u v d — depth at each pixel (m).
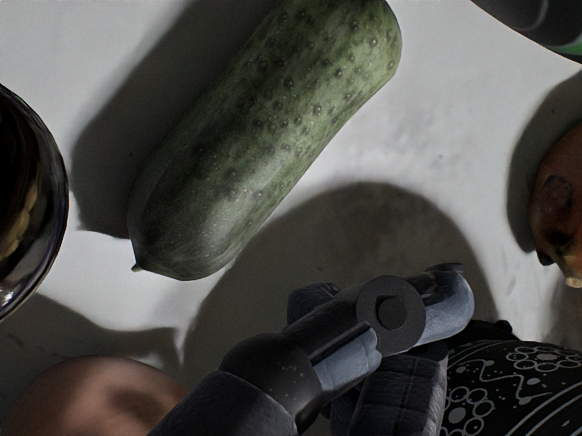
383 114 0.506
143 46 0.437
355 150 0.505
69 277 0.455
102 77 0.433
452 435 0.483
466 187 0.547
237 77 0.428
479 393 0.493
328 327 0.235
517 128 0.550
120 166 0.449
